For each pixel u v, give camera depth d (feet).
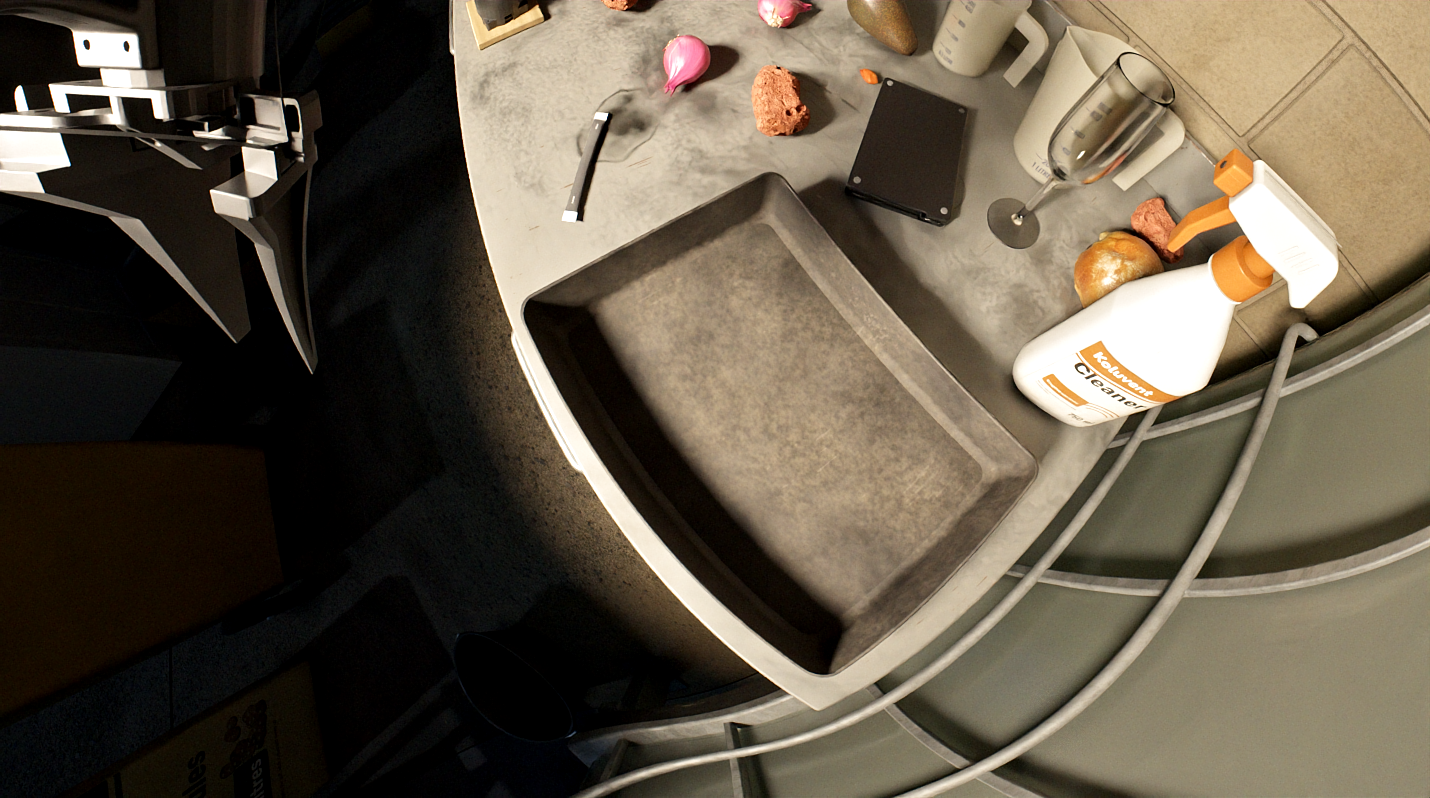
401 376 1.616
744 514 0.762
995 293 1.391
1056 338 1.111
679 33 1.545
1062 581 1.128
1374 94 1.433
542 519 1.775
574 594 1.415
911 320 1.240
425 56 3.398
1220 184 0.694
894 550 0.819
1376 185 1.502
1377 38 1.372
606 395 0.797
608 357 0.853
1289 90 1.675
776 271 1.170
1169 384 0.885
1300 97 1.652
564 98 1.203
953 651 0.952
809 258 1.212
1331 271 0.642
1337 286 1.708
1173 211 1.948
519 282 0.849
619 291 0.951
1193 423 1.561
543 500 1.899
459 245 2.719
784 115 1.373
